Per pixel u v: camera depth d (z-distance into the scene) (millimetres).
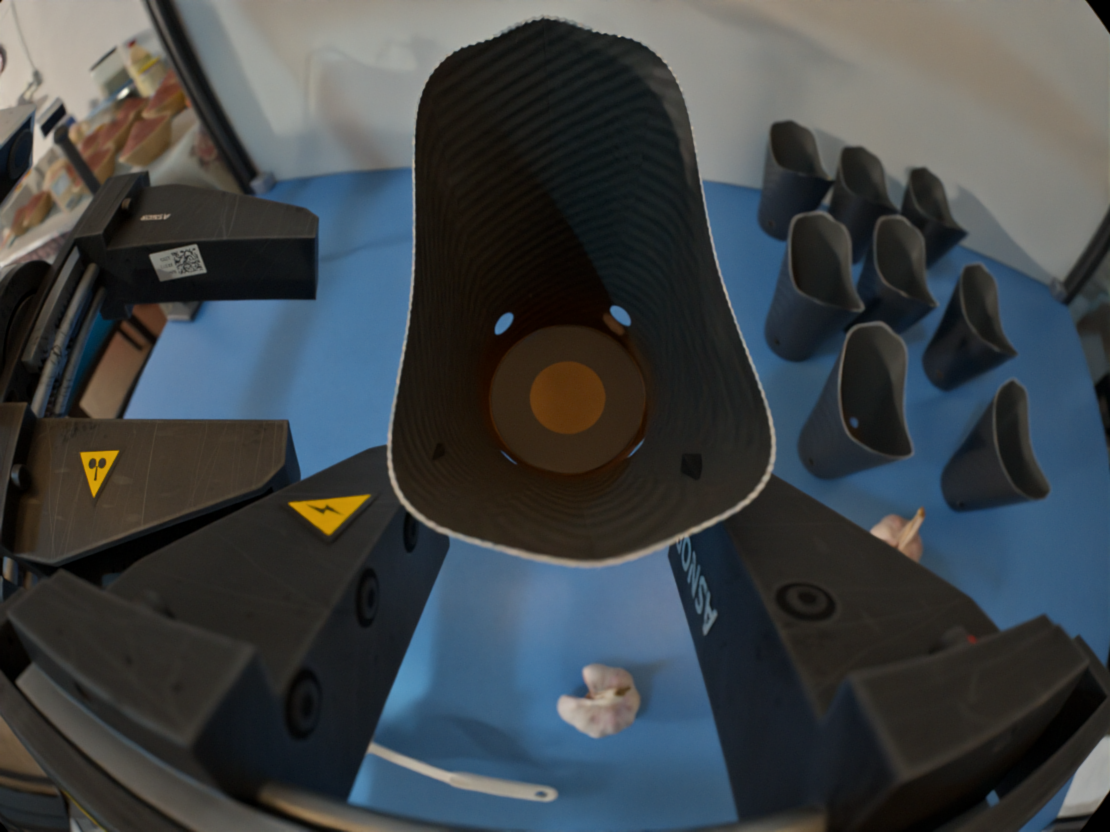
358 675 55
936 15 237
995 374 414
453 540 405
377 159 626
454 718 339
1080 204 300
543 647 360
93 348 991
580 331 193
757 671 50
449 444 113
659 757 311
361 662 56
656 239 135
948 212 406
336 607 50
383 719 340
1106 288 457
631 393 185
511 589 383
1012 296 460
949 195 443
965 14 208
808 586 54
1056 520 323
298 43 438
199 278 121
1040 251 422
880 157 446
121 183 104
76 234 88
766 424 74
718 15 359
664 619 361
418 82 501
